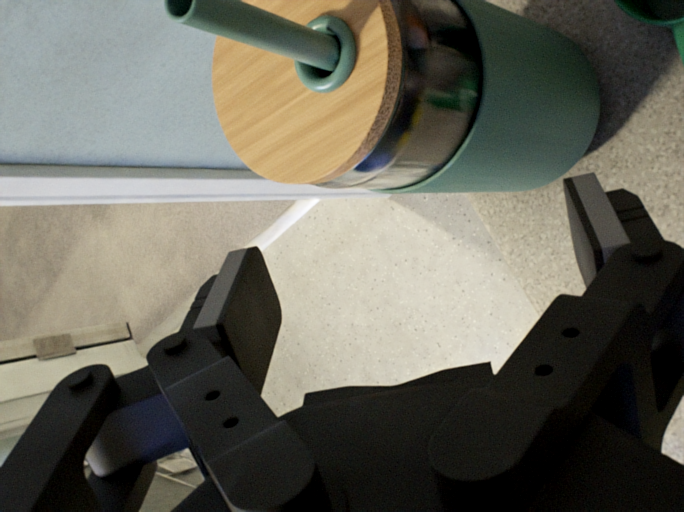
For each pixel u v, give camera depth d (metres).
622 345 0.111
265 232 1.735
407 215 1.509
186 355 0.147
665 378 0.133
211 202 1.838
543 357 0.108
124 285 2.064
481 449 0.092
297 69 0.240
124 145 0.939
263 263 0.190
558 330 0.112
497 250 1.398
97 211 2.112
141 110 0.891
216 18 0.181
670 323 0.131
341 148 0.236
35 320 2.341
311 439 0.116
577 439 0.101
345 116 0.234
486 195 0.417
